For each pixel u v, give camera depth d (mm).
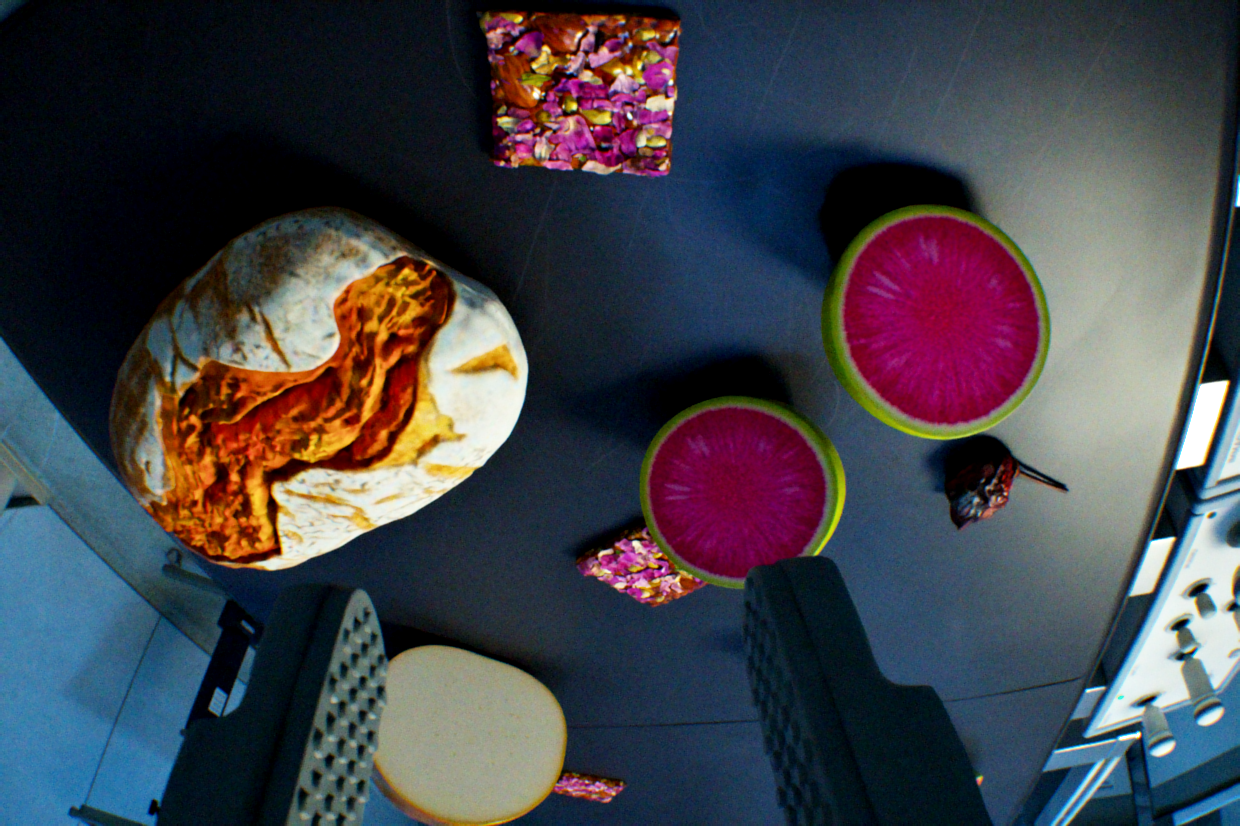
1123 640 615
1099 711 683
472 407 281
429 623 502
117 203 286
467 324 270
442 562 447
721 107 245
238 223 291
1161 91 213
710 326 310
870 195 262
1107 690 656
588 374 334
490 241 291
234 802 61
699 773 663
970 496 338
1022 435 335
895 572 416
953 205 260
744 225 277
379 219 287
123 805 1991
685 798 723
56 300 328
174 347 267
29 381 1691
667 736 602
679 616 464
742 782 676
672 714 569
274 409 273
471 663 510
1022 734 581
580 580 445
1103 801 1343
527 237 288
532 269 299
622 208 276
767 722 87
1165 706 711
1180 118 219
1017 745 599
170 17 227
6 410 1792
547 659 520
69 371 366
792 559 96
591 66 232
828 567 94
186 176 276
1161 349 292
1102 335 291
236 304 251
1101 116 225
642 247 287
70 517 2092
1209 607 508
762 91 239
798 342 312
